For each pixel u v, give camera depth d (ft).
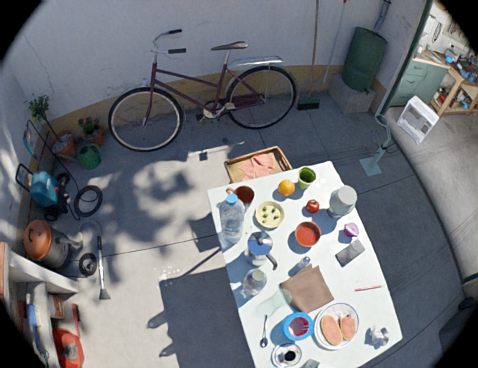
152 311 4.723
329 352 2.398
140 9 4.604
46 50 4.223
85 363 3.664
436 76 7.293
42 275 3.463
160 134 7.550
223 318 4.746
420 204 6.335
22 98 4.747
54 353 2.668
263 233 2.749
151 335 4.399
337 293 2.852
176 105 6.174
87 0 3.707
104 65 5.583
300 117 8.110
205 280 5.215
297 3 5.532
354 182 6.730
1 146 3.779
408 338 4.125
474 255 5.153
